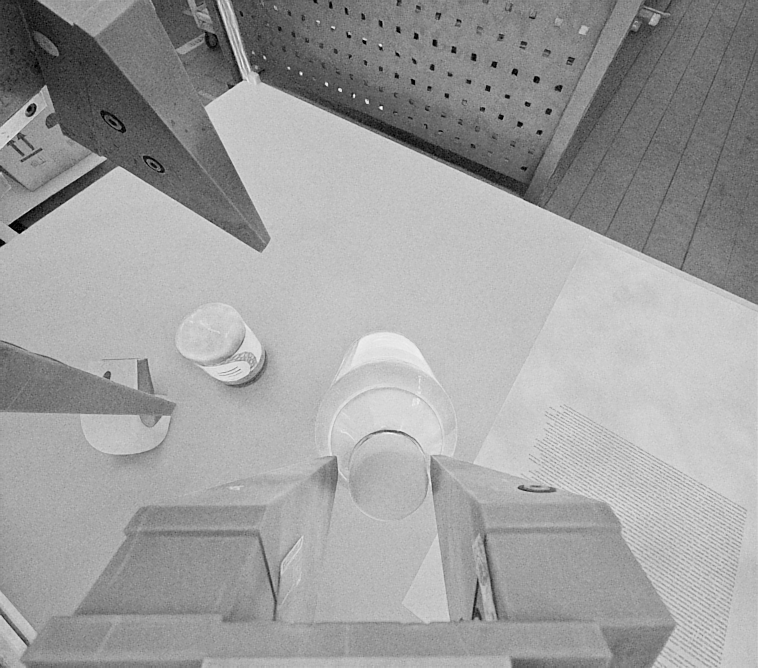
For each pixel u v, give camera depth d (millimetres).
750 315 549
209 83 2279
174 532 64
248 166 678
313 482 108
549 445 458
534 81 579
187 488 429
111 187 648
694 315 548
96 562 395
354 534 411
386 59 681
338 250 593
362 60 711
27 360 96
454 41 589
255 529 64
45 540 403
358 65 724
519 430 466
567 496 73
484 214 633
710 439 465
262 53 844
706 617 382
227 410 472
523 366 506
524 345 521
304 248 593
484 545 66
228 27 709
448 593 107
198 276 565
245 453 448
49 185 1114
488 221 626
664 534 416
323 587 388
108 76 108
